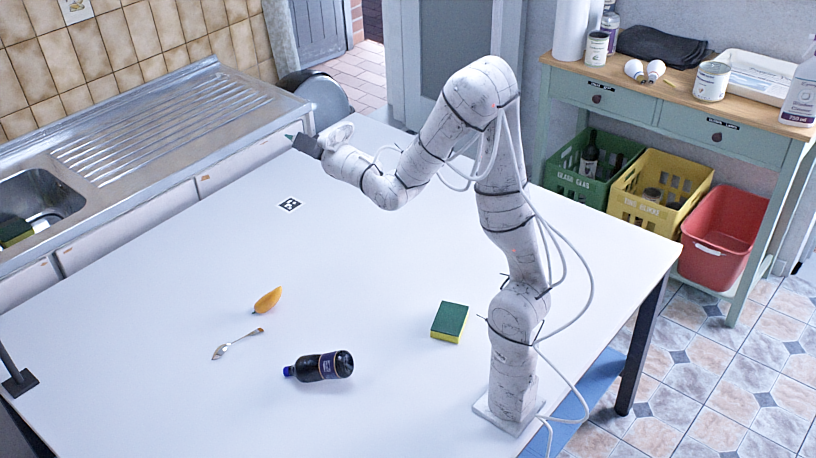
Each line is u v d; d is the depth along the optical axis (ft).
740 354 8.153
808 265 9.301
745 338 8.342
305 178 7.134
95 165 7.018
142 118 7.725
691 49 8.129
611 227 6.331
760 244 7.654
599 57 7.926
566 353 5.187
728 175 8.955
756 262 7.798
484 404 4.792
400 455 4.560
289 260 6.135
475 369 5.100
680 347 8.269
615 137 9.616
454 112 3.496
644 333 6.693
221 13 8.573
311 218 6.601
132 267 6.138
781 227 8.617
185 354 5.317
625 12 8.773
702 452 7.161
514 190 3.717
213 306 5.716
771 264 8.962
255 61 9.277
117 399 5.005
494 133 3.718
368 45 15.373
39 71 7.166
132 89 8.016
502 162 3.708
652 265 5.911
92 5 7.316
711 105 7.243
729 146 7.327
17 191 6.990
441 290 5.766
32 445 6.264
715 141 7.302
